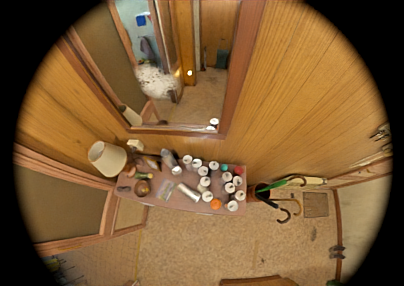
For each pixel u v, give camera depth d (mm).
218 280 1000
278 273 980
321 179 827
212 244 1205
